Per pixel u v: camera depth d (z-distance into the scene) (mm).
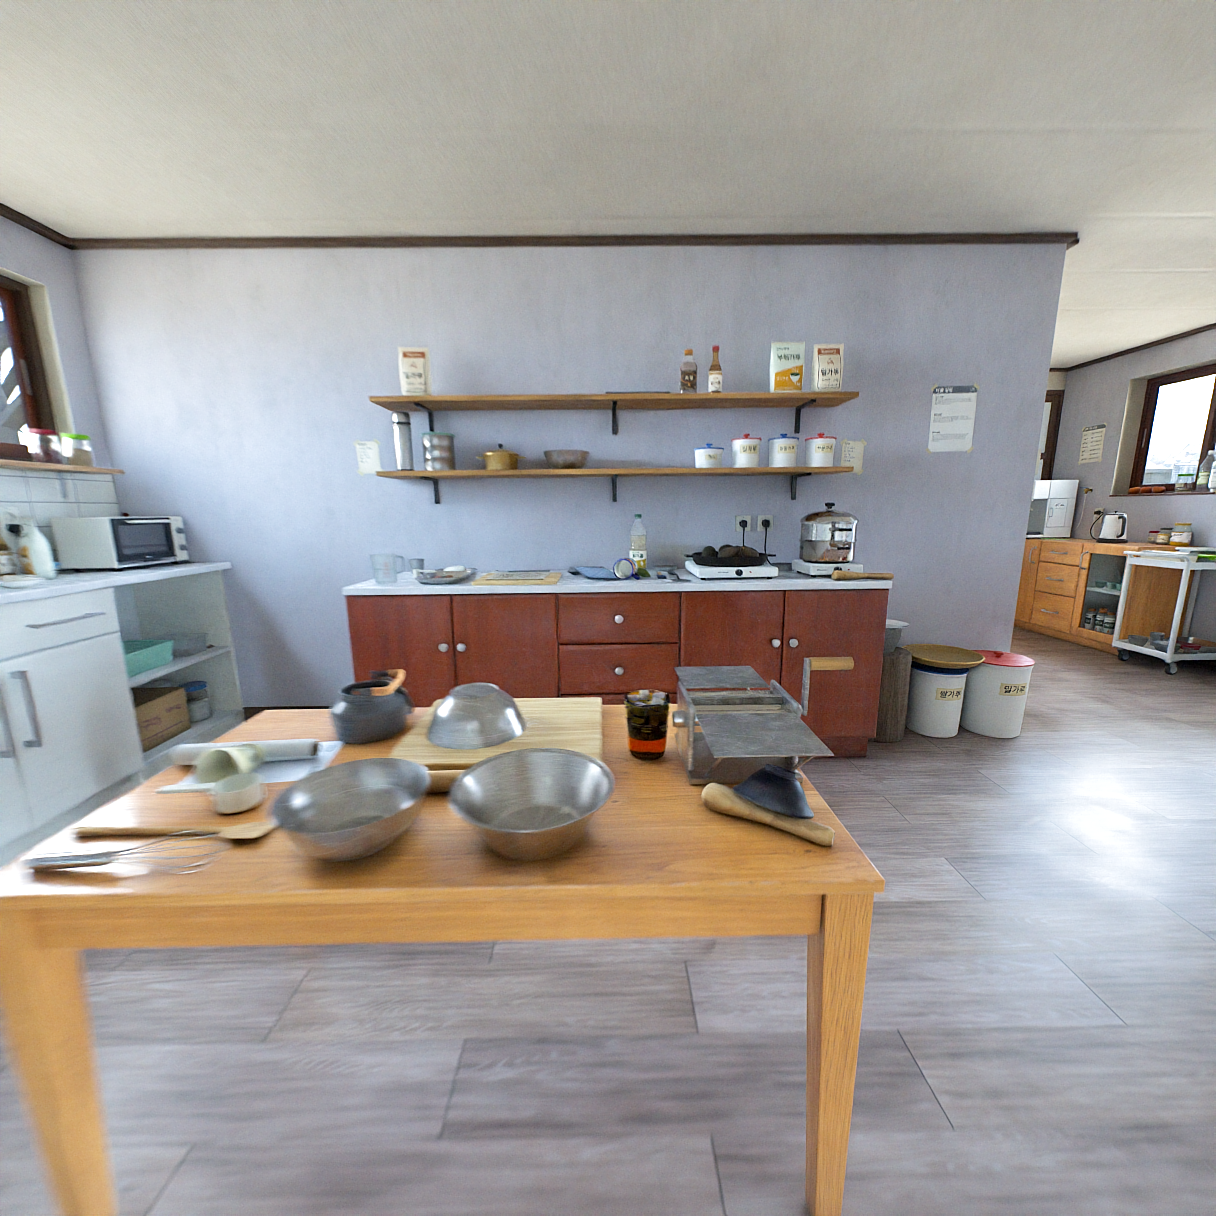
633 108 1593
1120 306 3239
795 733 854
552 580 2154
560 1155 923
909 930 1404
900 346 2480
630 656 2198
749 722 900
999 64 1449
